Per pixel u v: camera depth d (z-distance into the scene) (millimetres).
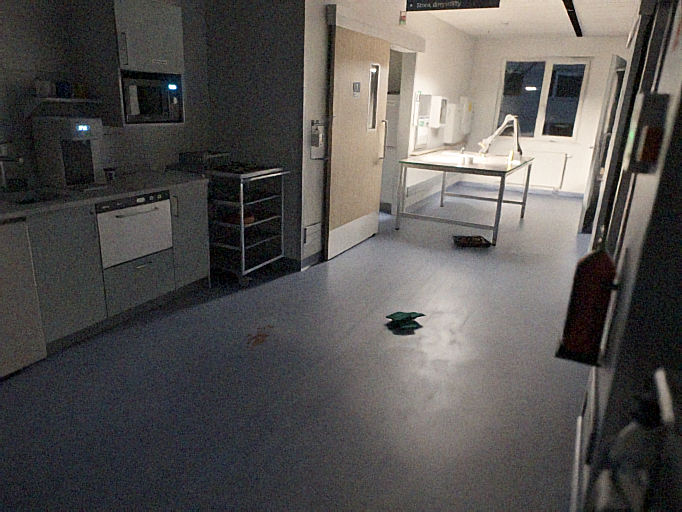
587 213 6527
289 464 2199
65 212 2881
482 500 2049
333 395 2717
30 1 3103
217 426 2430
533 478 2182
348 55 4585
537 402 2735
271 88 4283
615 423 1749
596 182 6611
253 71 4320
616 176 4062
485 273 4767
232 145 4616
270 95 4305
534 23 7078
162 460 2196
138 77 3879
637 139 1815
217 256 4442
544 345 3386
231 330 3413
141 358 3016
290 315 3682
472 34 8413
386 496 2046
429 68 6938
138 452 2239
